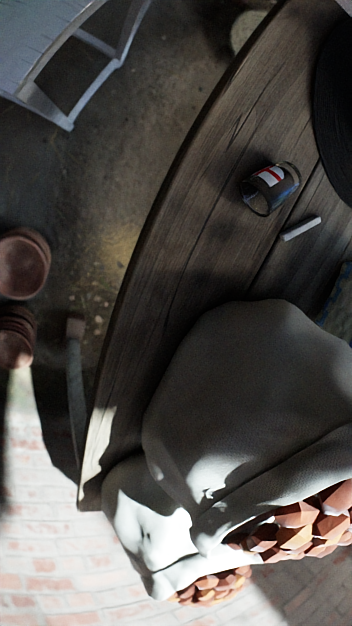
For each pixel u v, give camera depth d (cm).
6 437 76.7
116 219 113.7
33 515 53.2
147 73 83.2
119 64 69.6
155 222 26.1
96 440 38.8
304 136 29.0
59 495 69.9
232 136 24.9
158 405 32.9
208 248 31.0
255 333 29.5
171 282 30.8
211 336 31.2
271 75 22.5
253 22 81.1
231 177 27.6
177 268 30.3
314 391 23.6
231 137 25.0
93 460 41.7
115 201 109.1
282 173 25.9
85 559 48.4
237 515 20.3
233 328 31.0
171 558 28.0
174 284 31.2
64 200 95.9
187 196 26.3
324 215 38.0
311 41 21.4
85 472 42.9
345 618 38.7
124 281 29.7
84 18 17.5
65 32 16.7
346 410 21.3
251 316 30.9
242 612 45.3
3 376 103.6
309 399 22.5
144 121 95.8
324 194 35.8
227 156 26.0
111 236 116.6
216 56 91.0
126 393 36.4
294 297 44.5
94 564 48.2
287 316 30.7
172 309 32.9
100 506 57.3
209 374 29.7
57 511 62.2
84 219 105.4
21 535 41.1
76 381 100.2
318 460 17.8
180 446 26.7
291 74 23.3
